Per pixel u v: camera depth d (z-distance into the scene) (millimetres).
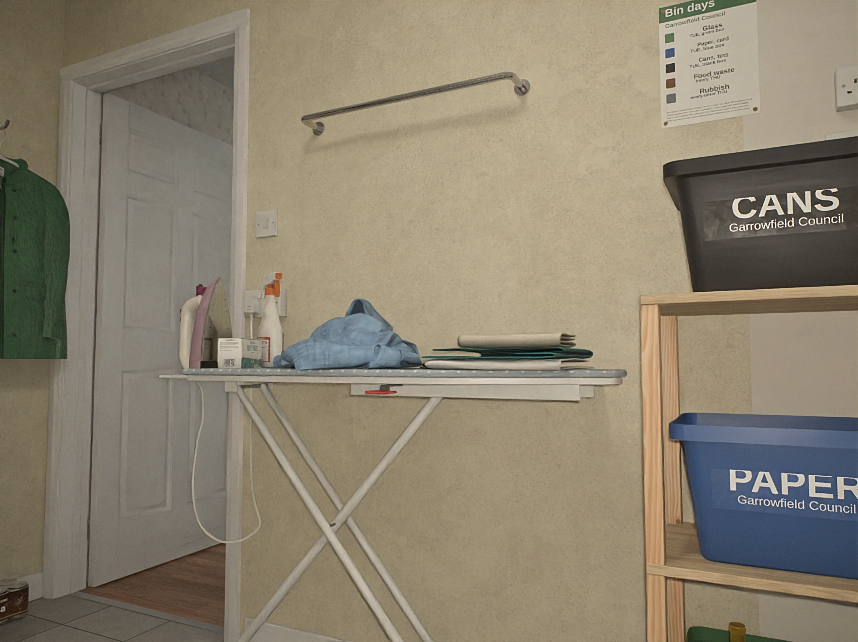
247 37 2138
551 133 1656
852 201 1084
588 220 1600
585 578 1555
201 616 2260
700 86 1497
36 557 2447
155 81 3008
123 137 2713
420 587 1753
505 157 1709
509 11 1727
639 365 1526
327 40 1999
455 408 1735
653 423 1168
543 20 1682
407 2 1875
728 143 1465
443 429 1747
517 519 1640
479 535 1684
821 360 1360
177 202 2968
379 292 1863
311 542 1923
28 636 2096
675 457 1446
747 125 1449
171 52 2318
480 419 1701
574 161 1624
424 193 1814
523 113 1693
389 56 1892
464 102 1773
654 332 1176
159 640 2065
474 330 1722
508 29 1726
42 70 2523
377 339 1532
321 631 1889
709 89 1488
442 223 1783
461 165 1767
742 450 1134
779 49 1428
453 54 1797
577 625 1558
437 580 1731
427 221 1805
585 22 1631
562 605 1577
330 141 1973
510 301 1681
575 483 1579
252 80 2131
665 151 1526
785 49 1423
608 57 1600
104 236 2619
